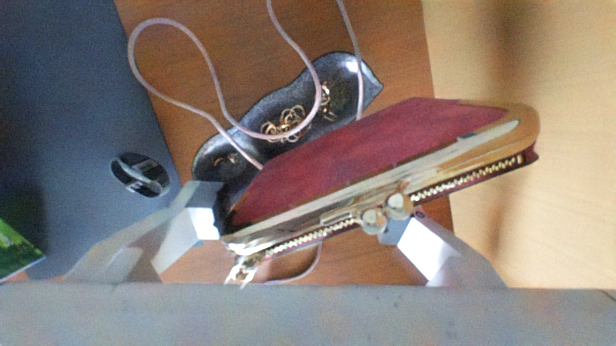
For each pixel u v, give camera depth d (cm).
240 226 7.6
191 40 27.2
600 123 25.5
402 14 27.9
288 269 35.2
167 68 27.8
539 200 33.8
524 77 33.4
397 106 13.6
